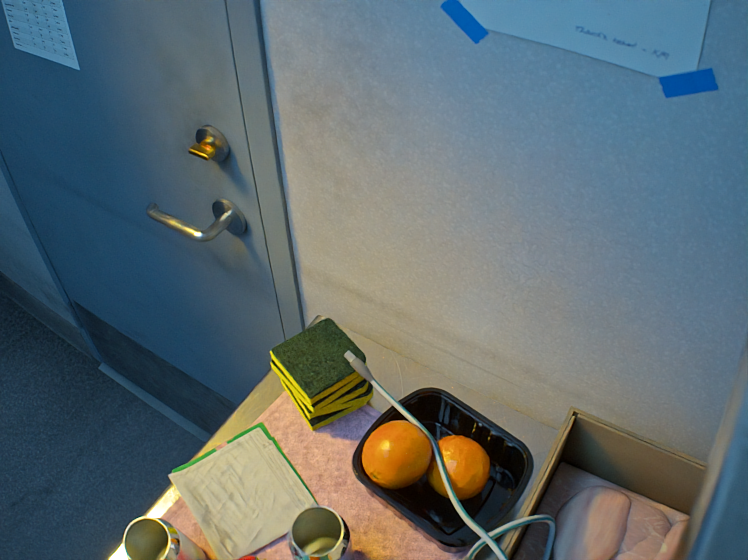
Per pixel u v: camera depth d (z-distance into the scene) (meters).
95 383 2.016
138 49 0.879
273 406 0.898
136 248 1.316
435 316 0.923
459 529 0.772
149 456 1.849
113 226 1.312
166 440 1.885
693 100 0.519
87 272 1.586
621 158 0.600
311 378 0.819
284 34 0.727
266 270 1.080
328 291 1.031
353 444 0.858
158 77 0.897
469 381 0.982
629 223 0.643
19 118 1.251
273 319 1.180
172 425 1.919
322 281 1.021
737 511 0.230
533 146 0.648
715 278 0.623
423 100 0.686
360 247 0.913
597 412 0.865
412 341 0.995
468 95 0.650
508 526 0.645
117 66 0.934
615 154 0.601
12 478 1.783
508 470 0.820
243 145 0.895
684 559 0.225
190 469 0.829
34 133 1.252
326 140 0.808
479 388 0.980
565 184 0.657
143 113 0.979
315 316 1.103
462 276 0.837
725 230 0.582
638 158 0.589
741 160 0.527
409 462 0.729
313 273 1.020
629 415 0.832
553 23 0.544
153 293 1.419
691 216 0.595
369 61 0.689
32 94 1.149
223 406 1.642
